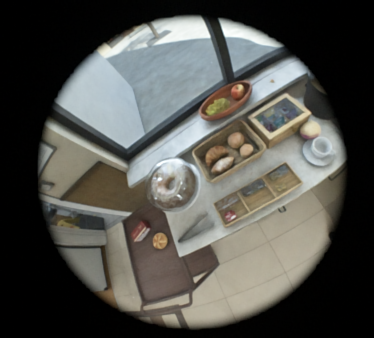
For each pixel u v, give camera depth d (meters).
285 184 0.583
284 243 1.143
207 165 0.762
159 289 0.777
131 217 1.067
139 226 0.925
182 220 0.733
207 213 0.665
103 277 1.721
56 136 0.532
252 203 0.615
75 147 0.624
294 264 1.043
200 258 1.286
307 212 1.146
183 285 0.734
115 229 2.033
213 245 1.396
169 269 0.801
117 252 1.867
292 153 0.618
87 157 0.701
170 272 0.792
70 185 0.801
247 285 1.137
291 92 0.723
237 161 0.713
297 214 1.179
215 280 1.263
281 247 1.142
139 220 1.024
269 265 1.129
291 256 1.079
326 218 1.051
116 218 2.103
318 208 1.114
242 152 0.674
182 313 1.247
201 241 0.654
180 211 0.647
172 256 0.824
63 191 0.812
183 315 1.234
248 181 0.663
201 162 0.780
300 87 0.708
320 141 0.543
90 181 0.837
